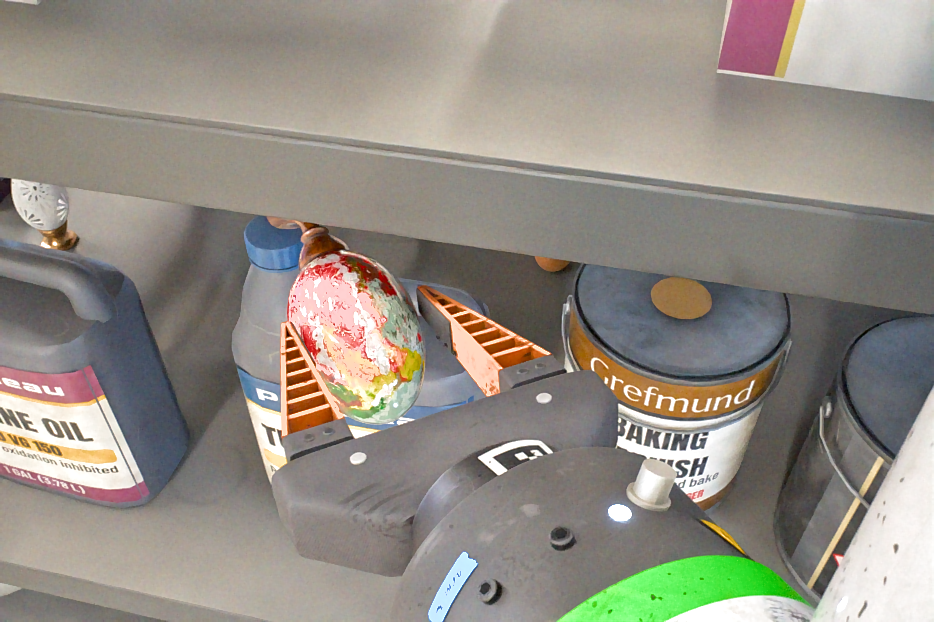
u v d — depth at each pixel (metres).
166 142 0.372
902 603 0.117
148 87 0.375
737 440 0.701
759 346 0.647
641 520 0.220
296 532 0.297
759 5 0.359
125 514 0.770
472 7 0.426
